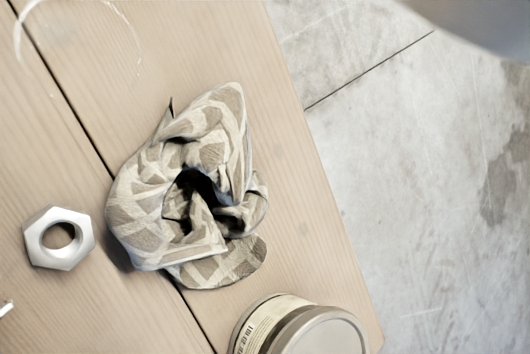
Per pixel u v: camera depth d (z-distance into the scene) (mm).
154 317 257
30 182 209
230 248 276
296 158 313
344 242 355
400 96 1643
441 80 1804
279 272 314
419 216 1803
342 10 1408
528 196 2469
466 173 2008
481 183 2107
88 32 219
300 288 329
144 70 238
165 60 245
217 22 263
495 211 2230
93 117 224
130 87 234
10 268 208
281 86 298
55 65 211
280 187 307
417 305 1861
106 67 226
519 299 2535
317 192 330
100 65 224
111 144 231
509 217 2341
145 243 211
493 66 2066
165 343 263
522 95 2291
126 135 236
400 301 1779
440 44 1773
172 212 249
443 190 1899
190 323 272
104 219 233
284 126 303
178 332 268
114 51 227
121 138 234
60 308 224
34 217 207
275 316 275
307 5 1315
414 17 1648
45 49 208
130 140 237
